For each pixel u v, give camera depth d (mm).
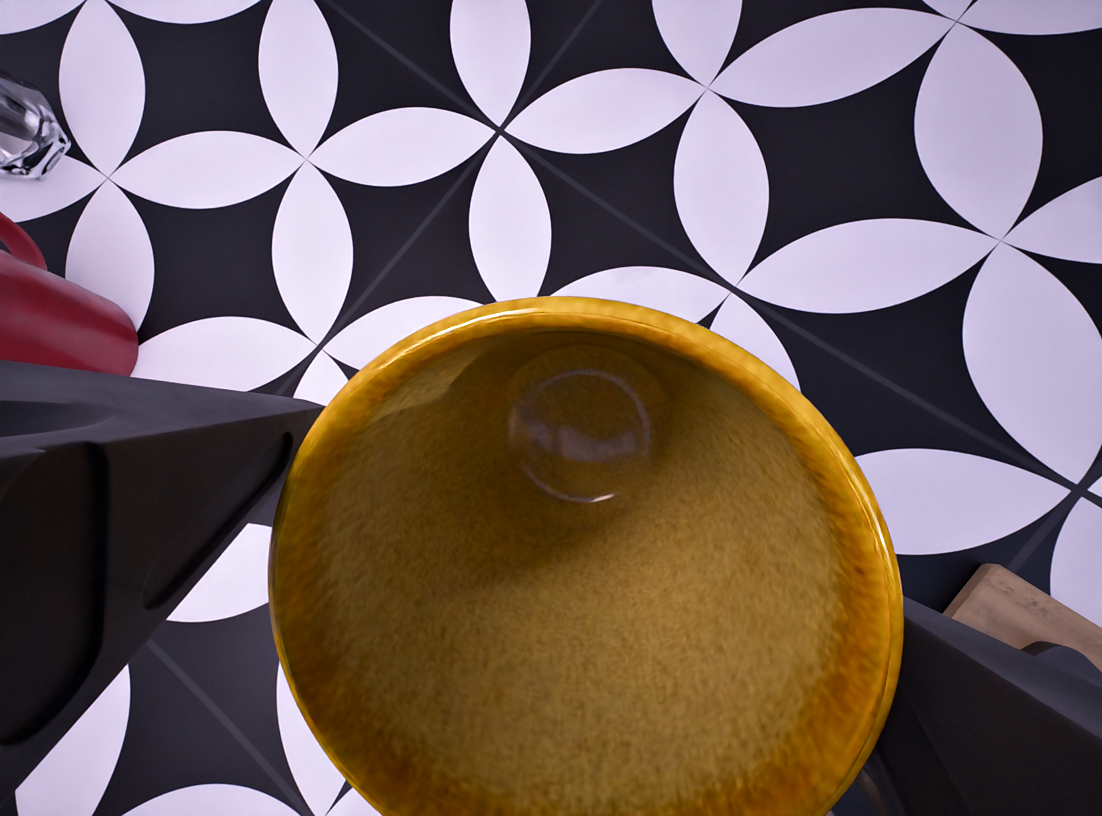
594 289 370
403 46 420
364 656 96
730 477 122
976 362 336
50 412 56
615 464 176
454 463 145
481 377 134
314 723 84
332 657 89
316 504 83
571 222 381
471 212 391
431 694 103
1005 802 63
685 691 105
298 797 333
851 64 378
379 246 393
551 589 145
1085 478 320
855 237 357
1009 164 355
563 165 389
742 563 112
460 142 401
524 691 113
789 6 390
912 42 376
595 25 405
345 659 92
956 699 70
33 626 52
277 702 343
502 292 377
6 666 51
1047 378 331
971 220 351
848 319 348
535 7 413
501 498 167
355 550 99
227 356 390
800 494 84
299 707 84
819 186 366
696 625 116
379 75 418
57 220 421
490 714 106
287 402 92
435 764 93
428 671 106
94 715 354
